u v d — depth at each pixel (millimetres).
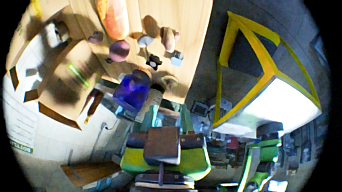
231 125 398
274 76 119
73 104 281
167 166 73
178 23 149
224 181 3357
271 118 218
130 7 135
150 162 70
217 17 589
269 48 384
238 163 3717
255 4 294
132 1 122
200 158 77
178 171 68
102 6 95
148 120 145
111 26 144
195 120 3066
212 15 593
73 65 241
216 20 618
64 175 267
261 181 127
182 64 240
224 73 1103
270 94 151
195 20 133
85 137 616
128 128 1083
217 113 606
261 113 226
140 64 297
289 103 121
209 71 1186
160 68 283
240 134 479
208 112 1403
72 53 218
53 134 282
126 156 82
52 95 169
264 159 206
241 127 380
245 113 267
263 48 170
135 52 255
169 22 153
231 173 3550
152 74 324
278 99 143
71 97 265
